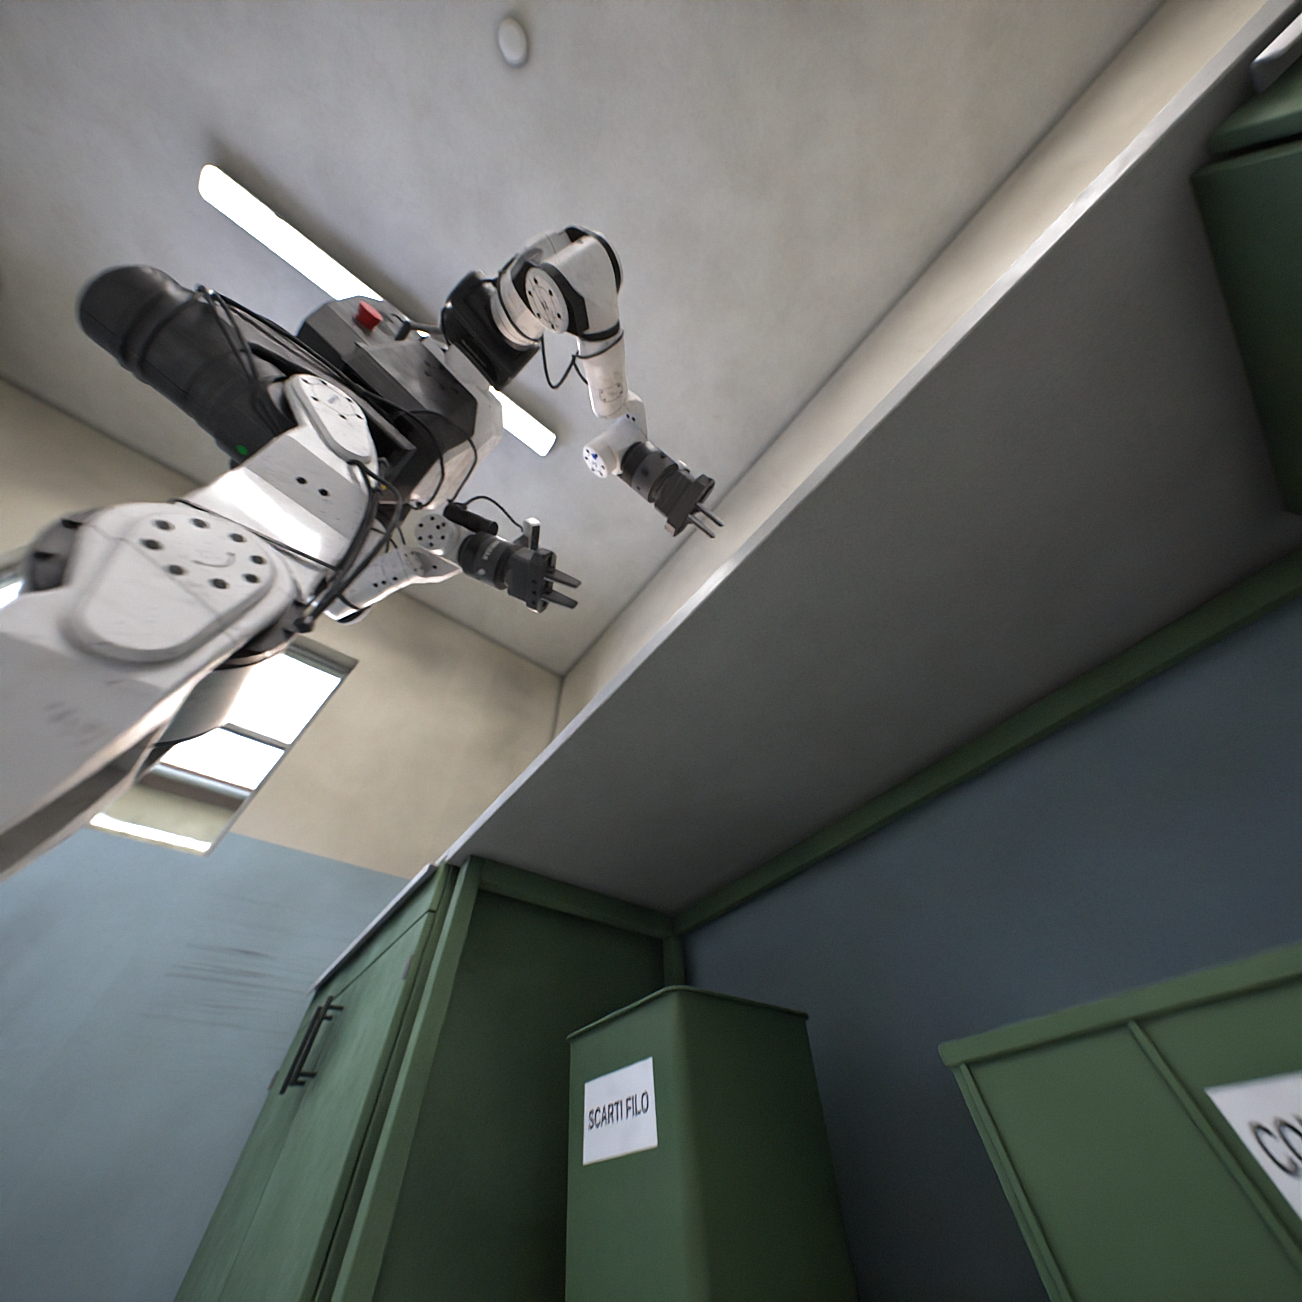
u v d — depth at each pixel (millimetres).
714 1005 646
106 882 1365
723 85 1746
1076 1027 325
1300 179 355
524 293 638
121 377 2182
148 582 283
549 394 2335
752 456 2582
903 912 882
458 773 2371
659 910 1241
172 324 492
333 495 494
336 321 666
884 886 932
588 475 2590
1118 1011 314
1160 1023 300
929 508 586
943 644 727
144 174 1793
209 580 312
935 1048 747
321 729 2063
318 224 1907
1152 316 473
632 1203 531
